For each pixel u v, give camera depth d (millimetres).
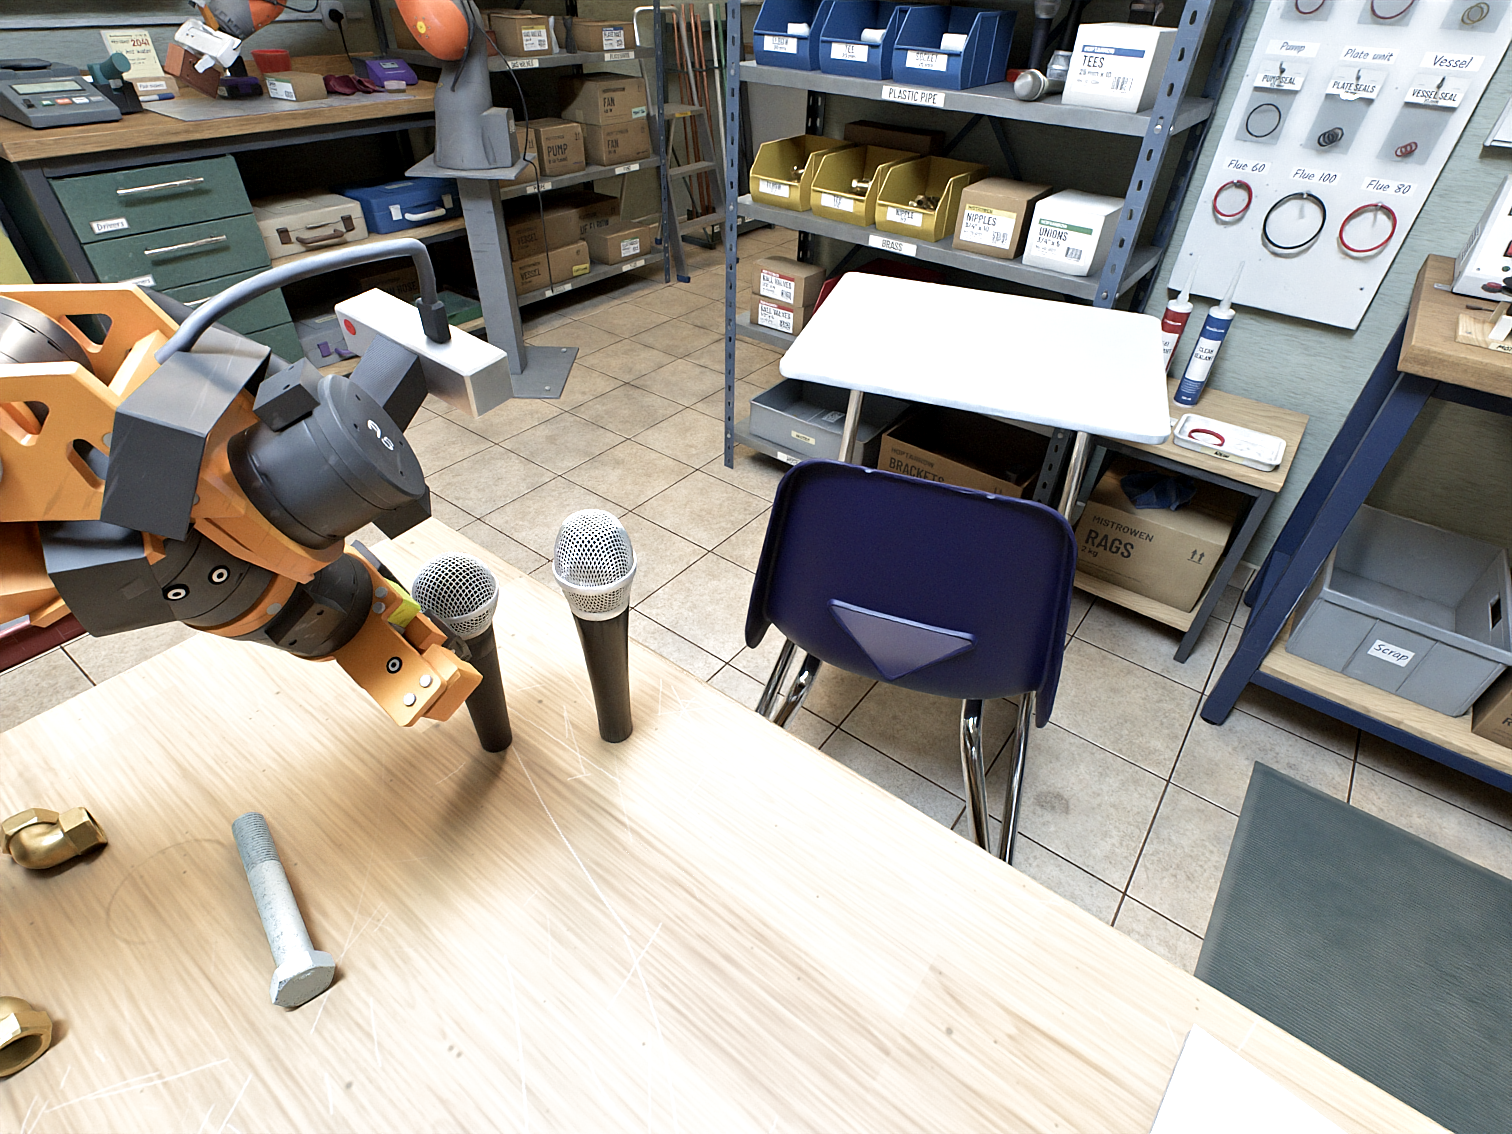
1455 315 1215
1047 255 1570
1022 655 1006
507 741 545
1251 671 1544
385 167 2982
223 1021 405
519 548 2060
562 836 496
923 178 1848
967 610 965
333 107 2212
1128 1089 395
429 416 2611
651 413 2684
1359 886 1374
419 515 324
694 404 2748
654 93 3879
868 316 1411
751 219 4353
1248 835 1448
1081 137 1750
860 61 1595
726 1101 385
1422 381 1158
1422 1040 1178
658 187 4153
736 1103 384
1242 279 1672
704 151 3746
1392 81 1389
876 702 1678
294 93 2216
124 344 288
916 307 1446
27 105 1814
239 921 446
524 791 521
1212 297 1722
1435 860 1420
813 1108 384
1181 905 1338
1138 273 1619
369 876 470
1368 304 1564
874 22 1749
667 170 3519
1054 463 1751
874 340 1335
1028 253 1592
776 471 2412
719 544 2107
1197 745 1616
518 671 607
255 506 285
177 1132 367
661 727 568
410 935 443
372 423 309
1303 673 1511
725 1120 379
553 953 438
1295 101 1480
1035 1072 400
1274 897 1351
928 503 879
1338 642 1487
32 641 623
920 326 1382
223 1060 391
